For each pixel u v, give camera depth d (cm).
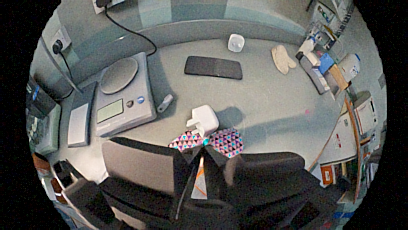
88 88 23.9
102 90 20.2
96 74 28.2
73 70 19.4
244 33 41.4
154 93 27.1
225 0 26.5
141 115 20.2
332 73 54.2
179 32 32.9
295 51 50.4
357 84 41.7
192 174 5.9
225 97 28.7
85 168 15.0
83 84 25.8
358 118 35.8
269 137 25.1
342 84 45.5
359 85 38.1
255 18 35.9
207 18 32.4
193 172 6.2
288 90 33.2
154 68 30.8
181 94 27.7
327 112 32.5
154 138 22.4
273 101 30.0
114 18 18.0
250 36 43.8
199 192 18.6
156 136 22.7
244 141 24.2
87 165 15.6
